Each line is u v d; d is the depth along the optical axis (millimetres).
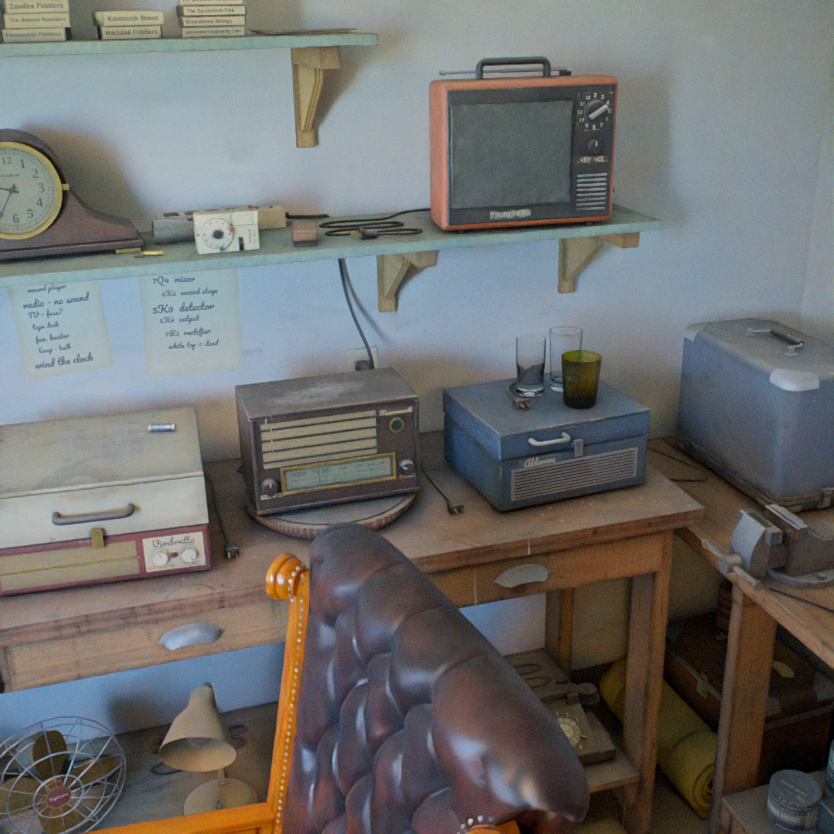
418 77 2148
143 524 1773
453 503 2045
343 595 1287
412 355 2362
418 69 2142
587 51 2237
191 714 1962
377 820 1181
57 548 1752
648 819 2354
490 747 991
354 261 2244
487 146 1902
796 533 1900
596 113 1905
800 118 2448
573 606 2626
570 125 1925
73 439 1909
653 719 2251
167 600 1761
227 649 1855
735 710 2222
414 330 2342
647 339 2533
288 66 2064
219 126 2065
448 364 2396
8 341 2087
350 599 1282
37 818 2009
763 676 2212
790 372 2121
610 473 2080
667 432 2647
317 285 2238
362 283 2267
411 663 1120
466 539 1937
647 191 2395
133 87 1993
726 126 2397
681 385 2490
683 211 2441
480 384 2217
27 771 1902
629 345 2524
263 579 1817
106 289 2109
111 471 1773
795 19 2356
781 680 2497
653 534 2052
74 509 1735
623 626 2828
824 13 2372
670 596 2840
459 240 1941
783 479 2172
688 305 2535
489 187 1931
